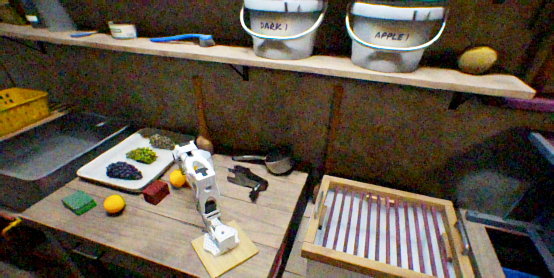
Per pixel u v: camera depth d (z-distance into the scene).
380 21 0.648
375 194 1.013
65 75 1.408
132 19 1.107
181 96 1.246
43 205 0.952
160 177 1.097
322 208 0.920
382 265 0.739
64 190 1.018
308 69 0.753
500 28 0.761
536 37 0.749
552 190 0.960
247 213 0.946
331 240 1.091
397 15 0.615
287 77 1.038
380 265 0.739
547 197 0.979
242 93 1.138
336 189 1.027
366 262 0.746
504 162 0.958
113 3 1.094
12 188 1.077
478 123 0.914
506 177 0.985
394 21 0.634
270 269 0.771
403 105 0.960
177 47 0.892
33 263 1.564
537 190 0.976
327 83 1.002
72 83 1.424
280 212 0.954
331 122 1.045
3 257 1.646
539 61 0.775
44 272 1.575
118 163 1.086
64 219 0.901
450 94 0.892
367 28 0.679
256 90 1.110
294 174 1.136
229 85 1.136
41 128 1.485
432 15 0.620
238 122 1.226
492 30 0.769
